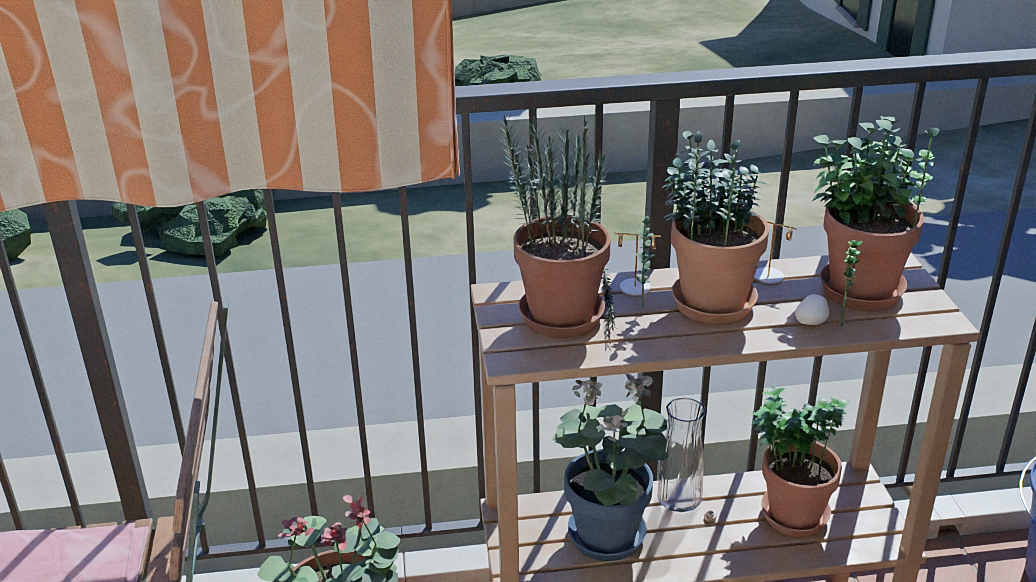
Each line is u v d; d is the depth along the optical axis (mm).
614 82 1803
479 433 2138
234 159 1466
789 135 1894
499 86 1798
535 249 1707
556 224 1749
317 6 1358
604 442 1950
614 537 1922
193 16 1357
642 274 1744
